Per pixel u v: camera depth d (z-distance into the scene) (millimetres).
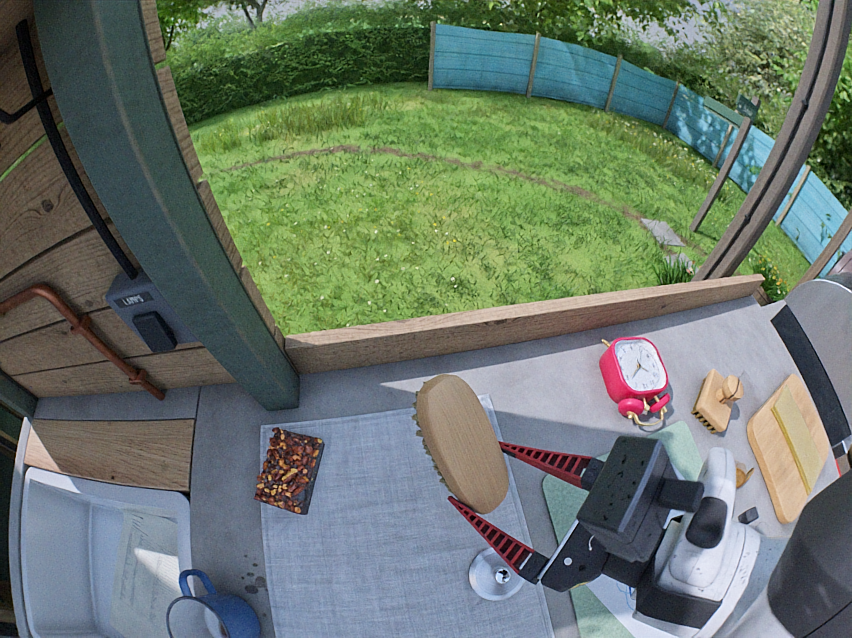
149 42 91
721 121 4537
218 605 188
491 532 221
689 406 398
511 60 5462
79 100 69
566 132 4603
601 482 104
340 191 2943
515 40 5050
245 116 5299
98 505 394
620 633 208
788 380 390
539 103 5821
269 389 342
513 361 451
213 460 341
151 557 367
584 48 5087
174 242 166
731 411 384
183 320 224
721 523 95
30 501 210
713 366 443
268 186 3112
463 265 2335
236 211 2740
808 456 272
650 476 90
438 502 331
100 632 191
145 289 202
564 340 475
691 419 384
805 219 3019
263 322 314
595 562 153
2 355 211
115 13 51
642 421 388
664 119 6447
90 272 200
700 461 336
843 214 2001
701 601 80
